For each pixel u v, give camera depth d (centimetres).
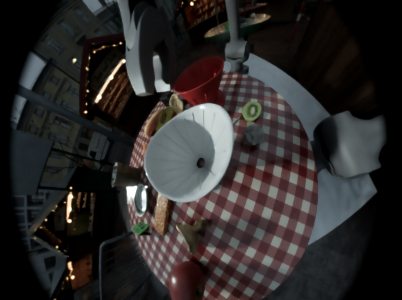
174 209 16.5
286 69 93.0
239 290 6.9
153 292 93.8
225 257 9.8
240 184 12.4
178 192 8.4
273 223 8.4
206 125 9.8
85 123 40.0
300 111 15.7
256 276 6.8
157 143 11.0
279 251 6.6
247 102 15.2
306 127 14.2
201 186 7.5
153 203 19.7
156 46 8.0
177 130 11.9
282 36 109.9
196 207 14.6
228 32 33.5
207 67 13.4
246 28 27.9
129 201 26.4
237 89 17.2
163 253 14.6
